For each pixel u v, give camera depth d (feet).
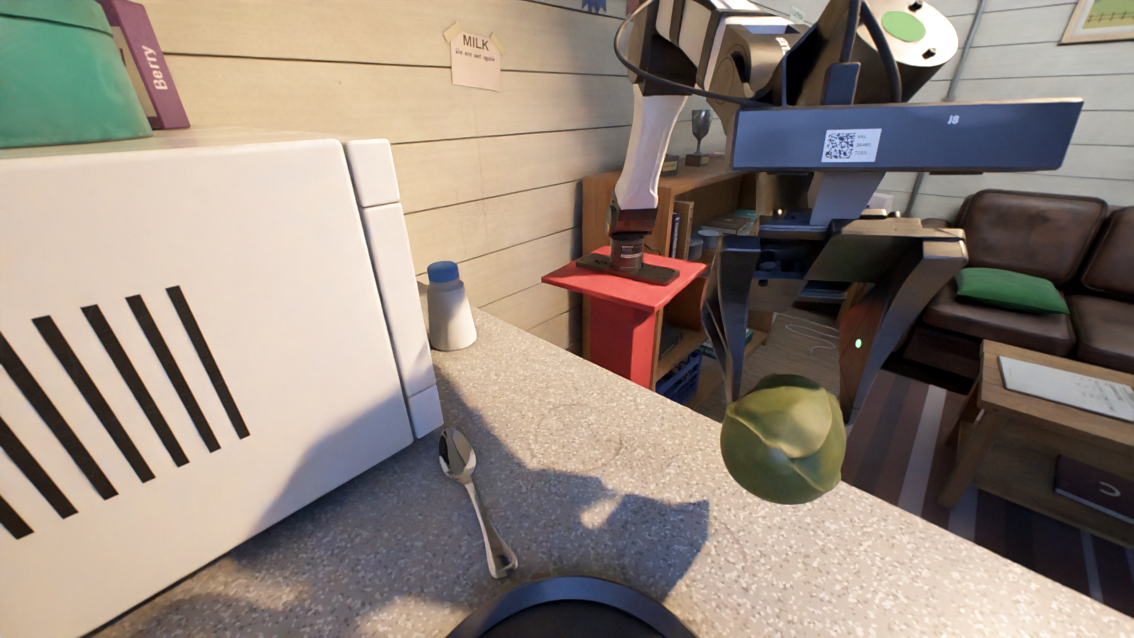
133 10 1.248
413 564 0.973
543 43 3.398
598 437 1.332
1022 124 0.535
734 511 1.085
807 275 0.858
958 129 0.552
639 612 0.821
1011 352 4.595
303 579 0.946
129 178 0.670
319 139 0.857
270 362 0.903
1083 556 3.998
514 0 3.098
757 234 0.796
